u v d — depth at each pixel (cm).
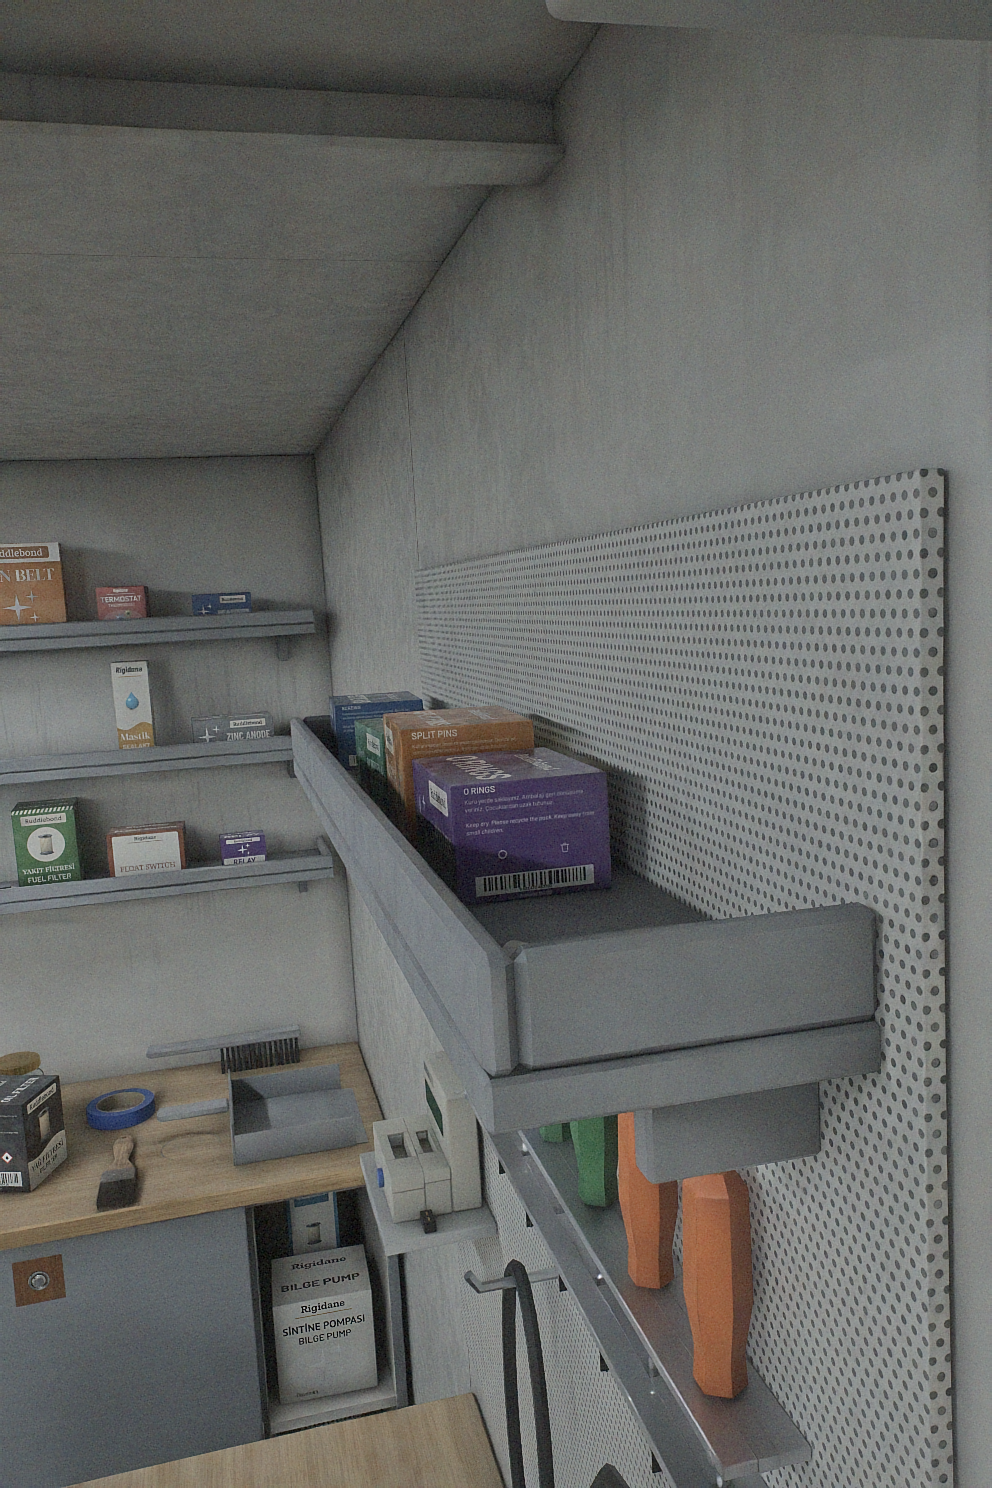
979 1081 36.4
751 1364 52.8
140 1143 193.7
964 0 19.1
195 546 214.5
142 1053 223.4
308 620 202.3
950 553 35.4
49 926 216.5
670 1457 54.3
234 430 183.8
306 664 221.9
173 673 216.3
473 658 96.0
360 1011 224.3
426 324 107.8
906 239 36.3
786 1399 49.7
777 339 44.6
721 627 49.1
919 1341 39.2
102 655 212.9
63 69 61.0
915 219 35.8
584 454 67.5
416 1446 124.3
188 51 59.7
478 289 88.1
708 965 37.4
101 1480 122.6
